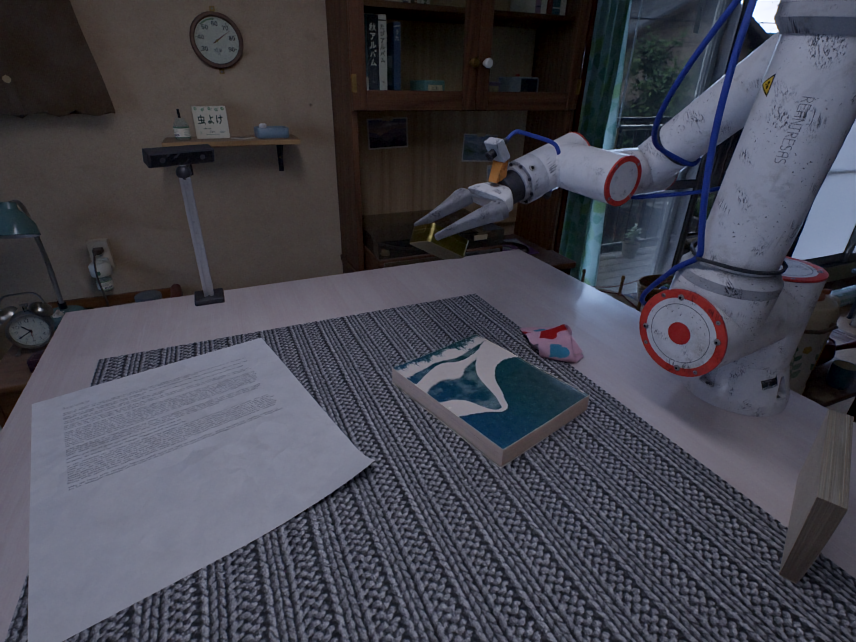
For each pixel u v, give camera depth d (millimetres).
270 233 1636
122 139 1359
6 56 1144
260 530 497
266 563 464
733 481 572
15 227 1138
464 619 418
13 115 1208
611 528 507
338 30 1299
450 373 722
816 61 433
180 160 882
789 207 492
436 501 536
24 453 596
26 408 677
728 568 467
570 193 2128
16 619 412
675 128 706
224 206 1541
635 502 539
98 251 1402
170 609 422
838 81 431
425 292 1077
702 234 540
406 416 673
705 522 516
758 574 462
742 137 510
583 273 2115
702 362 576
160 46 1303
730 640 406
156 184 1440
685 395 731
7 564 460
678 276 595
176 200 1479
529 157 794
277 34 1397
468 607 428
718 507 535
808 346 1277
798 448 626
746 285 533
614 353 843
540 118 1716
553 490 554
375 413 678
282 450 606
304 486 552
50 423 648
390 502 534
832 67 428
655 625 416
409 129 1634
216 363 790
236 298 1031
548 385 697
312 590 440
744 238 521
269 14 1369
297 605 427
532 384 699
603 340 886
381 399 708
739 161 510
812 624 419
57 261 1424
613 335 904
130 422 651
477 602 432
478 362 753
